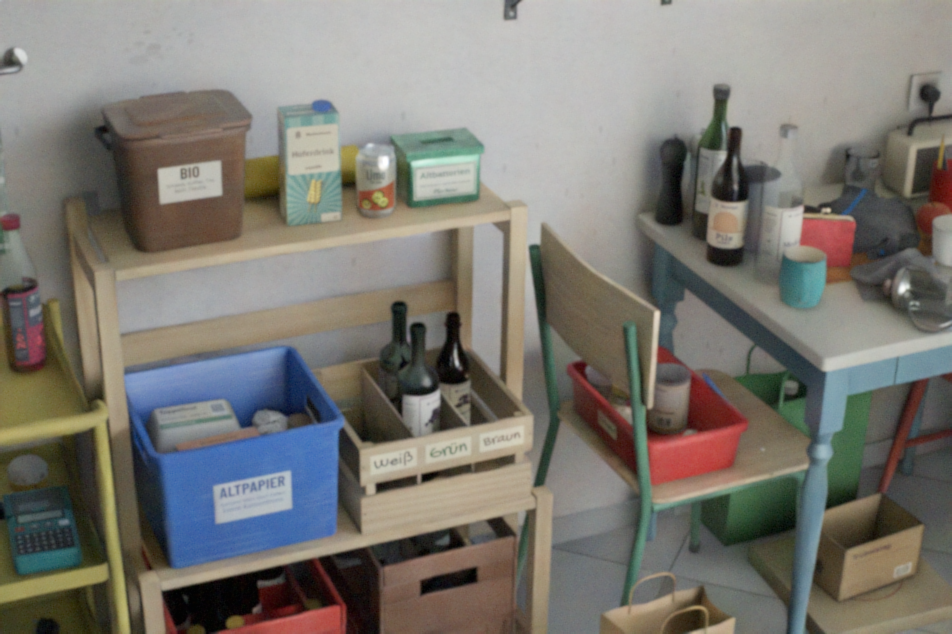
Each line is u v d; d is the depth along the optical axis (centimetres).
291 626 273.7
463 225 270.9
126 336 281.0
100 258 276.1
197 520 259.6
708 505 349.8
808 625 317.9
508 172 302.4
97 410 234.1
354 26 277.3
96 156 268.1
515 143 300.4
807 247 282.1
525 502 283.5
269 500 263.6
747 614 323.7
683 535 349.2
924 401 363.5
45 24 254.9
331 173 263.6
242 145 252.7
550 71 296.9
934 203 309.3
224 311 290.4
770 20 312.0
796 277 277.1
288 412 289.7
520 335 285.2
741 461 291.1
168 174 249.1
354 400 309.9
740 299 285.2
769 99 319.9
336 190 265.2
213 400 278.2
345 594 303.6
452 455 273.5
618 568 337.7
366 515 271.6
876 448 374.0
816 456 277.5
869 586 322.8
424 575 284.4
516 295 281.2
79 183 268.8
